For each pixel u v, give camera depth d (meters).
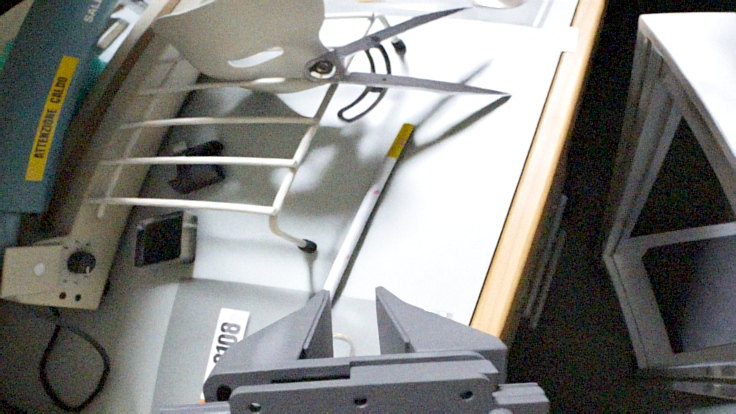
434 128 0.345
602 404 1.198
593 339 1.189
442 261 0.354
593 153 1.134
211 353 0.400
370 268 0.366
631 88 0.381
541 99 0.324
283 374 0.113
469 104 0.337
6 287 0.308
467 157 0.342
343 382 0.105
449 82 0.306
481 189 0.343
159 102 0.356
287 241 0.379
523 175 0.337
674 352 0.992
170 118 0.379
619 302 1.038
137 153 0.370
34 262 0.324
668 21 0.256
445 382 0.106
